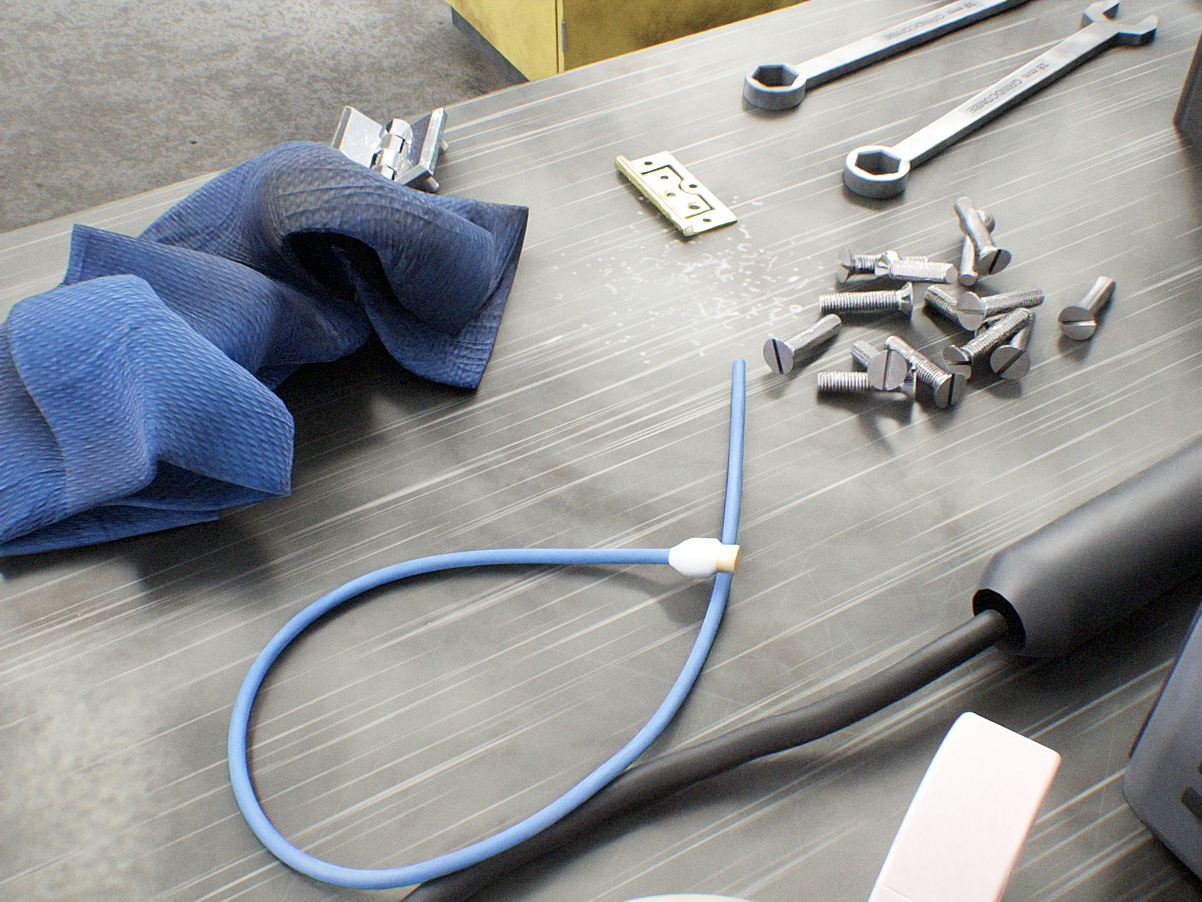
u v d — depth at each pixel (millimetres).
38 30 2520
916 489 474
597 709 410
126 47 2474
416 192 552
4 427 454
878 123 642
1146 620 433
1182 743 339
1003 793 310
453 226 491
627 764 384
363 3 2593
